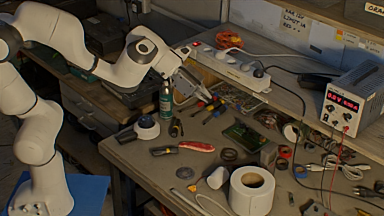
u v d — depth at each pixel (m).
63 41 1.442
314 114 1.747
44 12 1.416
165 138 2.111
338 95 1.609
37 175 1.655
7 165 3.160
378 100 1.644
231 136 2.102
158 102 2.332
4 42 1.367
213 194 1.846
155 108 2.334
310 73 1.961
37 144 1.512
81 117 2.511
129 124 2.261
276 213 1.774
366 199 1.835
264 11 2.164
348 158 2.020
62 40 1.439
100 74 1.566
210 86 2.433
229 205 1.799
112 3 3.017
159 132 2.133
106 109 2.293
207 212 1.767
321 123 1.704
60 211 1.751
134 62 1.504
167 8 2.653
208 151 2.039
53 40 1.436
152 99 2.320
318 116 1.737
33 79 3.337
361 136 1.649
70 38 1.442
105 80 1.584
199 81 1.582
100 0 3.102
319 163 1.993
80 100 2.466
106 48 2.651
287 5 1.693
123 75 1.548
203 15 2.469
